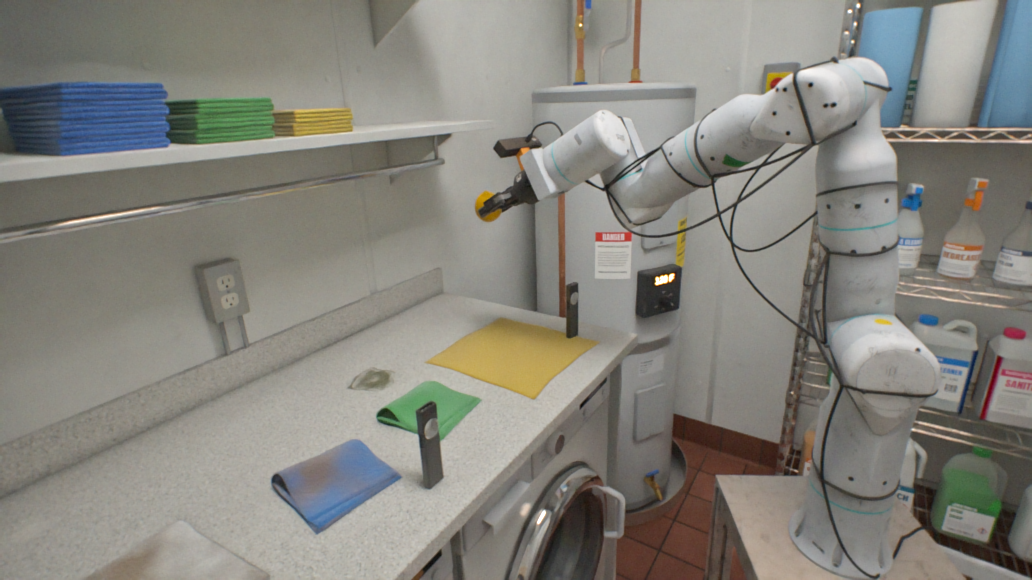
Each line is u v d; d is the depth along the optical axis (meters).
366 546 0.718
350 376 1.167
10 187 0.799
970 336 1.498
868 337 0.772
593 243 1.629
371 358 1.246
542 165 1.029
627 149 0.981
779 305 1.957
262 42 1.084
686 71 1.897
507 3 1.738
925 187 1.620
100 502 0.816
